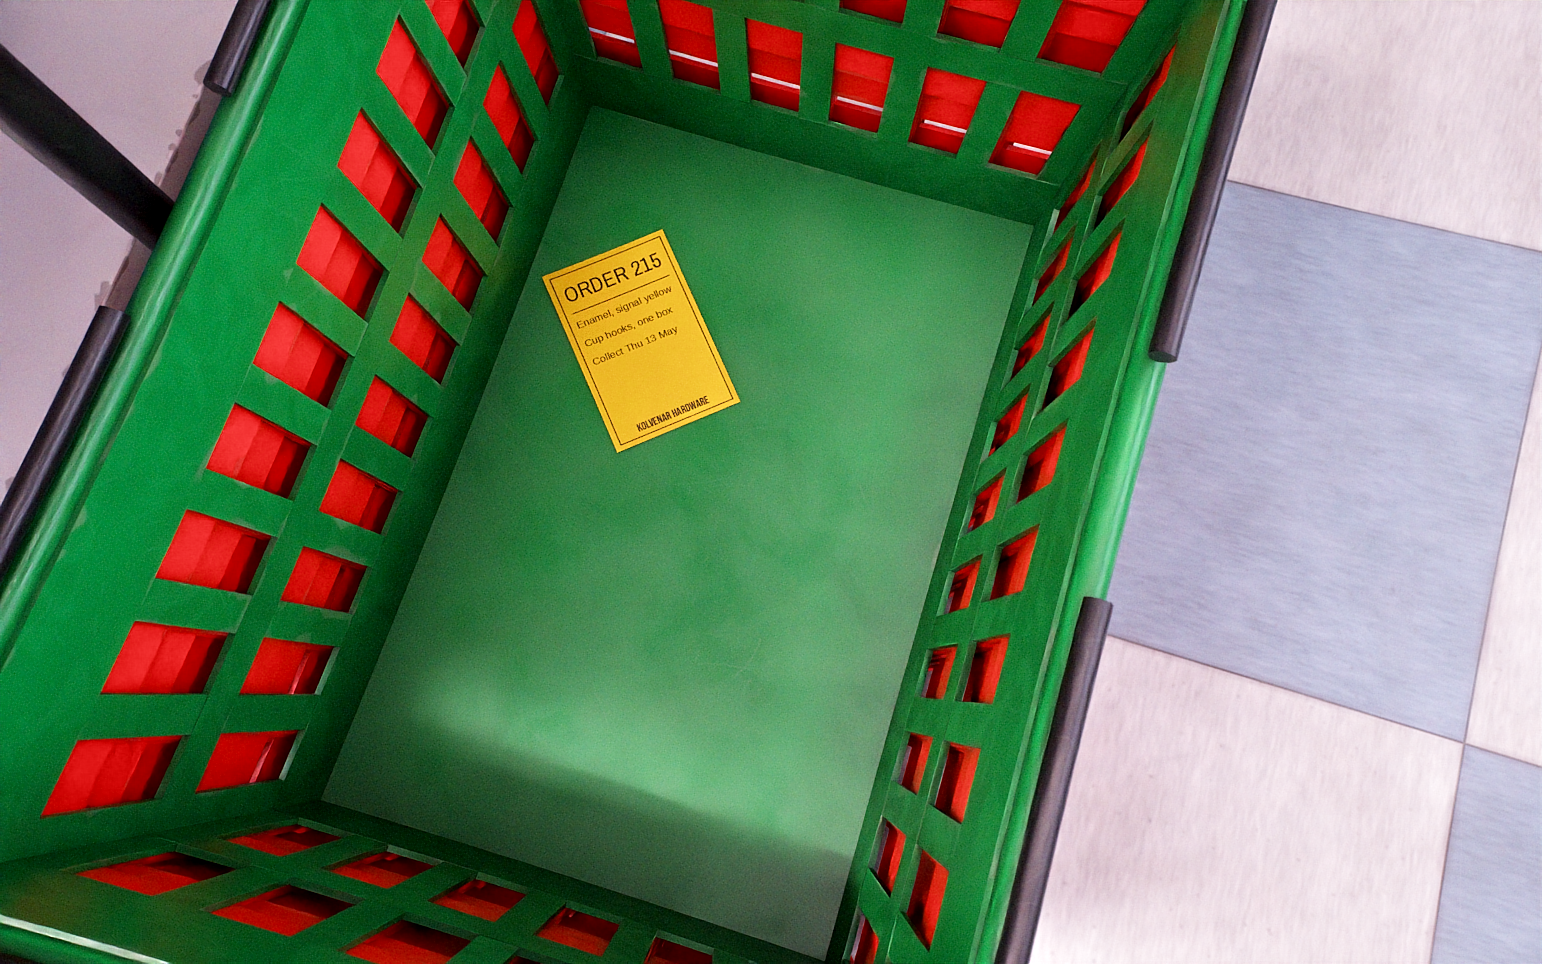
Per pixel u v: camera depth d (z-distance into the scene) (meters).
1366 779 0.732
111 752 0.460
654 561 0.614
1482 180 0.816
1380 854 0.722
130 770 0.472
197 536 0.466
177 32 0.654
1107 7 0.516
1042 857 0.362
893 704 0.596
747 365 0.637
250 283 0.453
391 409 0.570
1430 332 0.794
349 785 0.592
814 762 0.590
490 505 0.622
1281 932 0.713
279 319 0.477
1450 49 0.838
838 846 0.581
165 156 0.638
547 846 0.583
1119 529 0.396
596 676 0.601
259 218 0.450
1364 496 0.770
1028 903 0.359
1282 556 0.762
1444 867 0.720
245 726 0.520
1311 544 0.764
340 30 0.467
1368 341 0.793
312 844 0.556
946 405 0.630
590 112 0.672
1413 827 0.725
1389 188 0.817
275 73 0.443
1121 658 0.749
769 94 0.636
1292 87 0.835
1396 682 0.744
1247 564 0.761
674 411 0.631
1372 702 0.742
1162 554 0.764
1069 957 0.712
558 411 0.633
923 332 0.639
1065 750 0.369
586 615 0.608
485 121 0.576
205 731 0.496
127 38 0.653
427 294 0.564
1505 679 0.744
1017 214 0.647
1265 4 0.425
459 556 0.616
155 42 0.653
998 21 0.548
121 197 0.418
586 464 0.626
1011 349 0.601
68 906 0.397
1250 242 0.810
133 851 0.459
